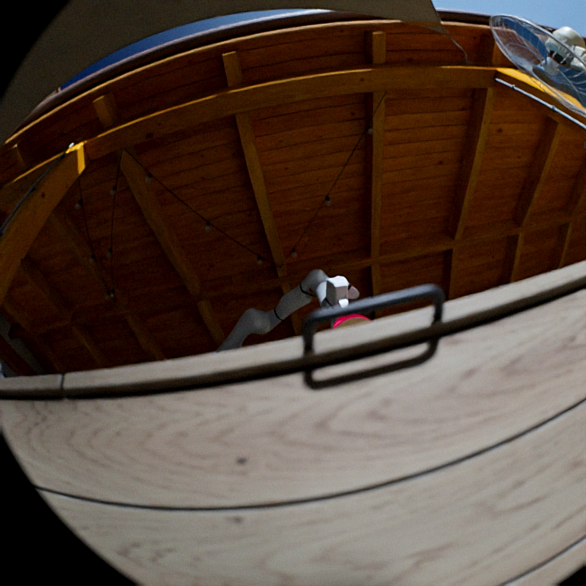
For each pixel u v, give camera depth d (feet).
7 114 3.890
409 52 6.138
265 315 4.258
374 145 7.234
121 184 6.725
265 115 6.616
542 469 0.679
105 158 6.074
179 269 8.614
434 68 5.539
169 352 11.269
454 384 0.914
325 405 0.901
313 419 0.871
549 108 4.678
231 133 6.717
